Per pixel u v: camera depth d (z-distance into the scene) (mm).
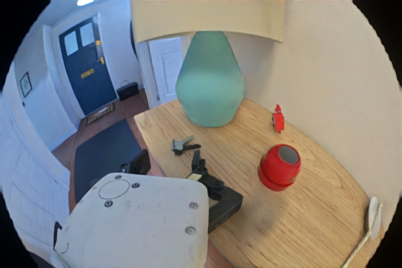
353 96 107
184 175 187
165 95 1646
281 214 133
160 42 1147
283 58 211
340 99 140
